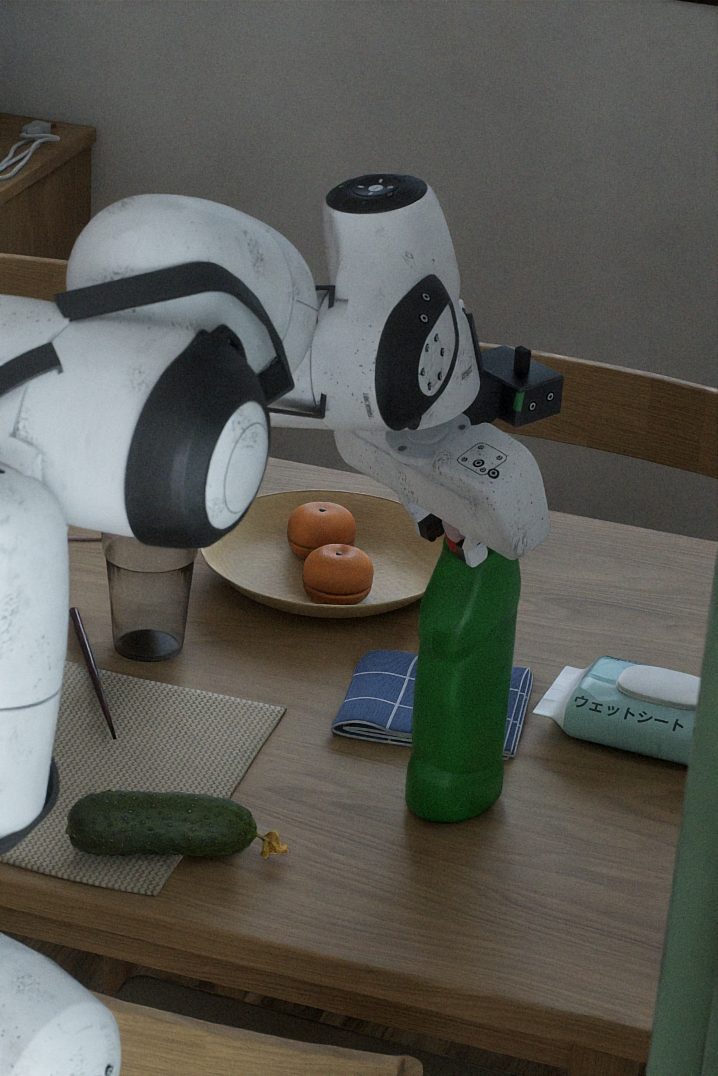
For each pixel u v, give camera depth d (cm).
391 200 171.5
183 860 196.3
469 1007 184.0
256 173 355.9
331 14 342.9
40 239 350.0
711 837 107.5
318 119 349.7
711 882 108.2
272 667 224.0
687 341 345.9
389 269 169.9
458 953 187.4
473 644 195.4
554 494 361.6
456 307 178.5
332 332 168.2
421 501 189.8
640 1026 180.7
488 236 348.8
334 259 174.5
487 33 337.2
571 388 271.2
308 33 345.0
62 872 193.3
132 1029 166.1
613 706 212.7
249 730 213.6
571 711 213.4
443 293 172.1
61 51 357.6
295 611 229.9
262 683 221.4
